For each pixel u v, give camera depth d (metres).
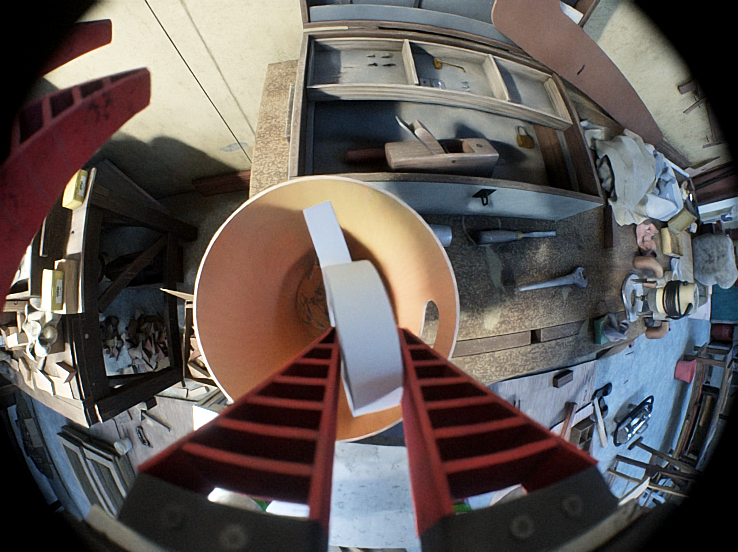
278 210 0.251
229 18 0.330
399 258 0.307
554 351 0.507
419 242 0.249
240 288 0.281
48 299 0.334
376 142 0.489
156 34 0.285
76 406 0.422
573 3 0.200
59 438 0.900
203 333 0.217
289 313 0.412
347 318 0.065
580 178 0.404
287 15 0.366
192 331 1.058
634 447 1.431
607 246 0.514
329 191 0.241
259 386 0.058
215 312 0.239
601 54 0.269
